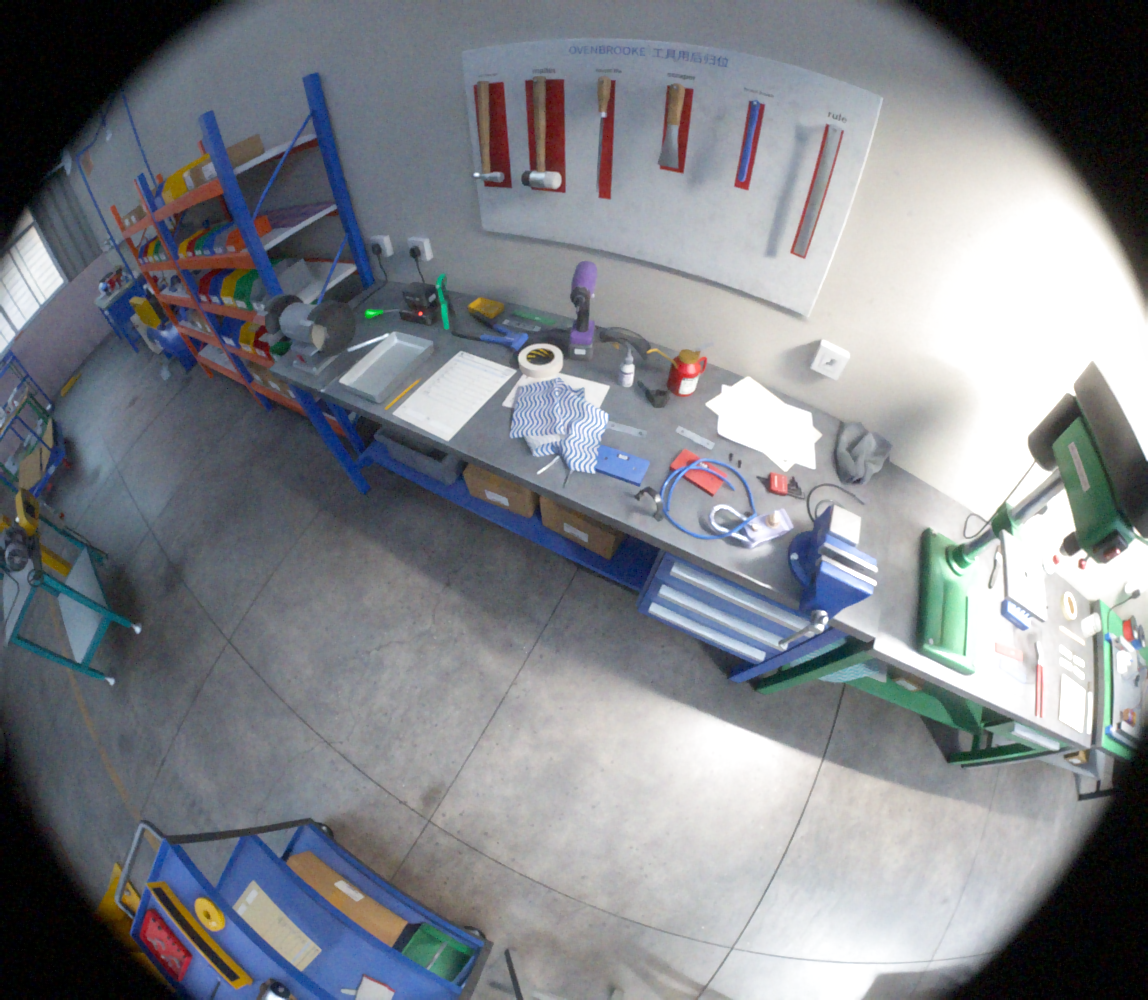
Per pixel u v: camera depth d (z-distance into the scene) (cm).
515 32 52.7
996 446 74.5
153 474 208.6
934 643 70.1
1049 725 53.3
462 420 102.2
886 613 78.5
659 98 58.5
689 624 115.6
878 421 96.9
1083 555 66.3
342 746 133.5
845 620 73.8
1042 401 55.7
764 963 82.2
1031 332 48.1
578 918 101.3
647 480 92.1
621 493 90.5
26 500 91.2
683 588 102.6
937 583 77.7
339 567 173.6
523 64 60.0
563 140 76.3
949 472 91.6
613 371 111.0
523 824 121.4
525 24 50.2
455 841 117.1
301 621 159.8
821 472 93.2
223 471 205.7
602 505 89.0
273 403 234.0
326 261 147.2
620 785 128.7
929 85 25.9
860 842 104.9
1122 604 56.3
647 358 114.0
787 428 100.5
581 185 86.0
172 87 64.5
